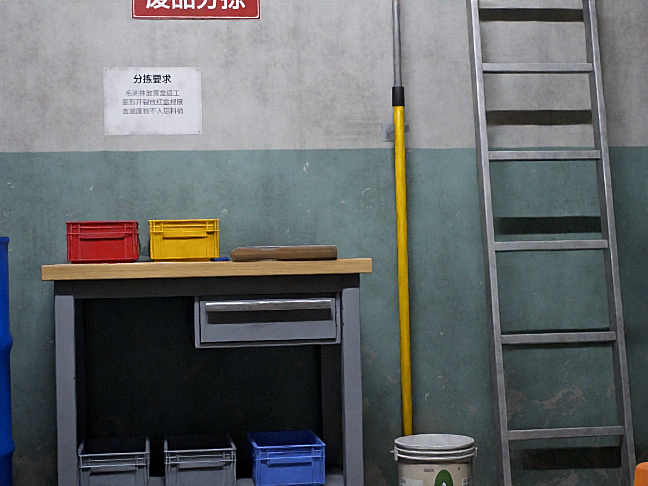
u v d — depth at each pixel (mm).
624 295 3932
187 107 3739
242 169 3763
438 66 3853
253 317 3255
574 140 3913
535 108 3896
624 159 3936
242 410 3756
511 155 3652
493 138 3876
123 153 3713
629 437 3529
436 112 3851
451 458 3419
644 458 3936
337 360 3799
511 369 3877
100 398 3696
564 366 3901
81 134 3696
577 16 3919
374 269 3818
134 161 3718
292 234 3783
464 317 3857
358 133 3815
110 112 3706
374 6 3826
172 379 3727
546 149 3900
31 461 3666
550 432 3517
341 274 3282
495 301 3548
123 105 3712
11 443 3314
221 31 3759
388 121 3829
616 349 3593
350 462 3276
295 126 3788
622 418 3557
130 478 3300
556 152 3673
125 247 3379
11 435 3358
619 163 3934
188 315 3736
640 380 3936
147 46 3726
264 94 3775
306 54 3795
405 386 3707
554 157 3669
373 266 3818
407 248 3834
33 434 3668
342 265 3247
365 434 3809
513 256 3881
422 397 3836
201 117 3745
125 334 3709
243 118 3765
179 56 3740
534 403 3886
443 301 3848
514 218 3883
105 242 3376
